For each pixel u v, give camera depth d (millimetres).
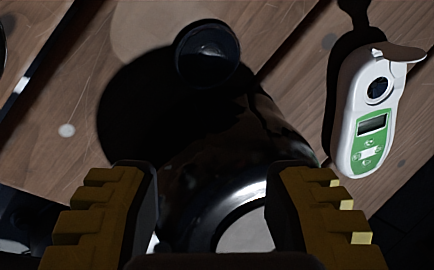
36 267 310
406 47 303
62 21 380
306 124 361
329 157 404
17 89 399
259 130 271
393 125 367
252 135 266
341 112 346
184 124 287
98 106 286
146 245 131
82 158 304
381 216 1927
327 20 311
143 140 307
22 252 449
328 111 362
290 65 322
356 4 312
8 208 413
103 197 120
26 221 416
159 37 274
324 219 113
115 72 277
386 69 327
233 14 283
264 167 254
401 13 331
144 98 295
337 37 322
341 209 123
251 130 269
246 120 277
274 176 136
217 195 251
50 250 100
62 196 316
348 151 365
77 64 265
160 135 295
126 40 267
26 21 240
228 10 280
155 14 265
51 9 242
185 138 276
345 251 102
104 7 252
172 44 280
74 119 285
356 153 370
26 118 273
